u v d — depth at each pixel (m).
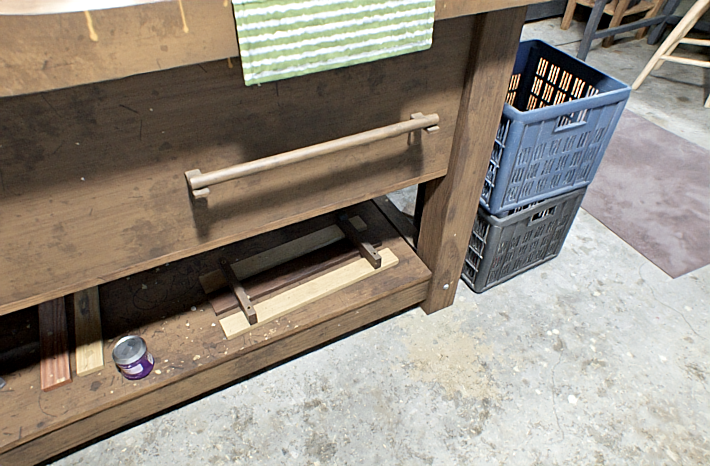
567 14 2.839
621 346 1.207
